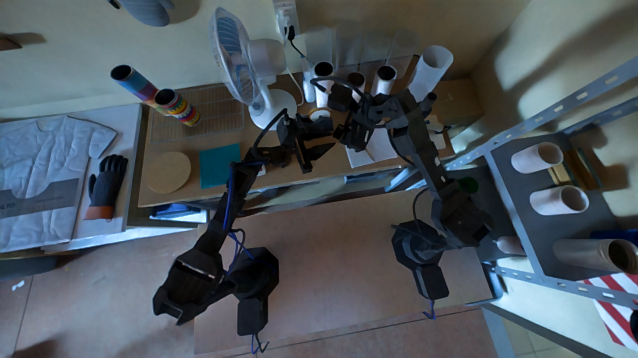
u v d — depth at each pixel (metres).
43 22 0.605
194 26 0.684
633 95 0.583
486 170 1.128
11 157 0.871
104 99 0.913
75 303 1.407
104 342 1.337
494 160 0.722
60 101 0.884
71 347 1.330
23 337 1.350
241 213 1.492
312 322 0.747
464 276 0.788
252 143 0.829
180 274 0.399
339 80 0.335
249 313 0.711
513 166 0.710
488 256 0.994
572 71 0.708
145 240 1.530
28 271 1.340
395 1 0.714
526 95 0.870
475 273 0.790
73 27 0.630
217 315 0.756
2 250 0.755
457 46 0.956
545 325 0.950
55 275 1.463
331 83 0.716
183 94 0.906
